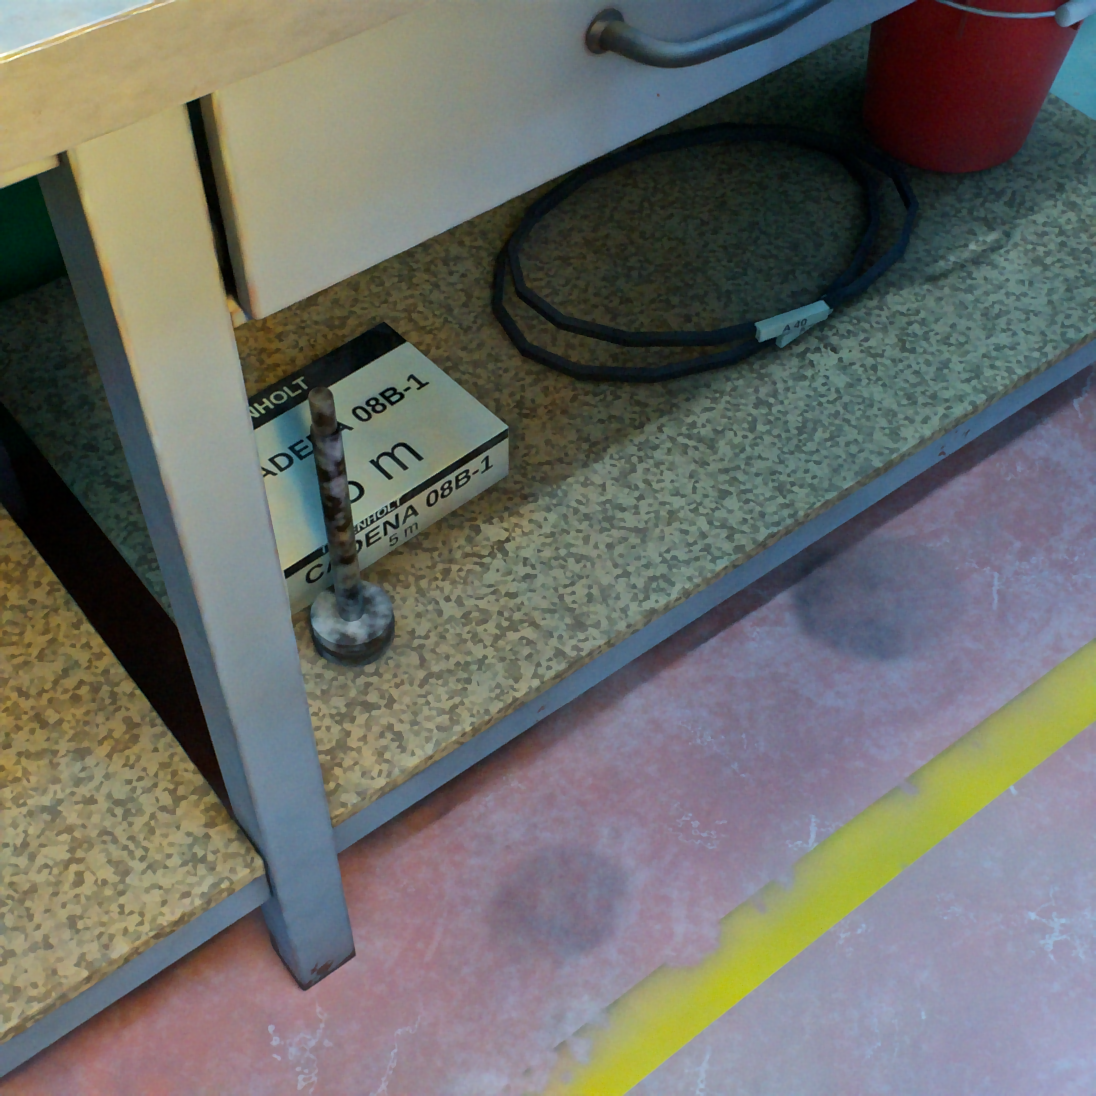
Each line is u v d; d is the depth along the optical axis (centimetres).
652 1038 119.8
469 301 138.3
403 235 69.2
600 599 117.9
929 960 124.4
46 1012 98.5
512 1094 117.1
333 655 112.6
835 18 79.4
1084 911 127.5
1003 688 140.8
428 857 128.9
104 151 57.6
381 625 112.3
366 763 108.5
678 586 118.8
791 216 146.5
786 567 148.9
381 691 112.3
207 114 59.1
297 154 62.1
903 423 130.1
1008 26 135.9
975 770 135.3
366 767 108.3
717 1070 118.5
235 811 104.4
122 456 125.9
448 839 130.0
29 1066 117.9
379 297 138.3
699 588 120.1
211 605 80.2
